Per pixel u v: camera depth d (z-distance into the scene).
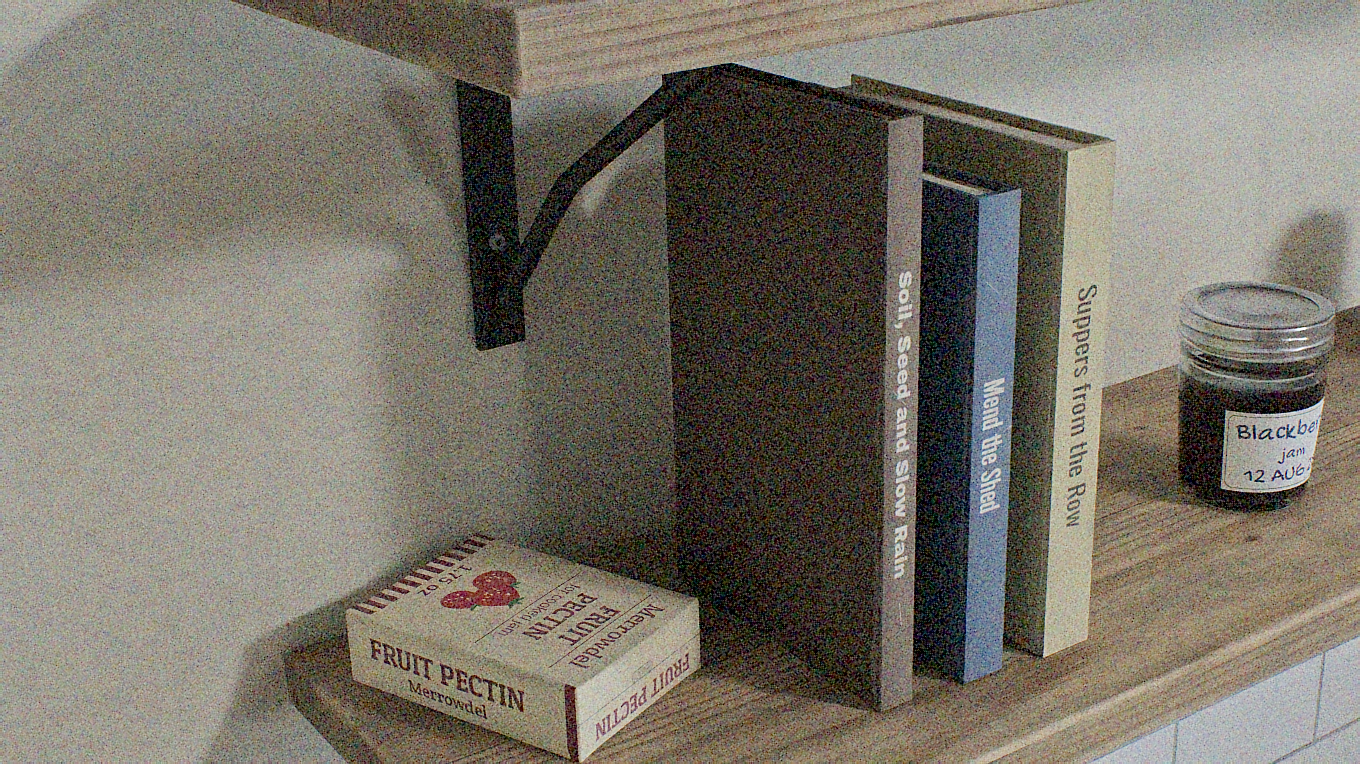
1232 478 0.920
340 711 0.780
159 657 0.795
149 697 0.798
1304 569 0.872
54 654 0.767
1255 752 1.296
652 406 0.908
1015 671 0.793
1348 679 1.338
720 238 0.782
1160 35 1.037
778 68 0.892
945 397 0.749
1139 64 1.034
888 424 0.718
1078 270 0.743
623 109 0.848
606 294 0.873
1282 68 1.106
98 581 0.769
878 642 0.754
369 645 0.785
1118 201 1.058
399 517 0.844
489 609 0.785
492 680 0.748
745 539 0.821
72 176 0.714
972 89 0.968
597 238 0.861
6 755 0.768
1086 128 1.025
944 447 0.757
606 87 0.840
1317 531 0.908
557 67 0.530
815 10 0.576
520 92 0.526
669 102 0.672
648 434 0.912
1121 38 1.020
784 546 0.796
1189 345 0.914
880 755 0.736
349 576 0.838
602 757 0.740
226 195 0.751
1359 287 1.215
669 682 0.781
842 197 0.705
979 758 0.732
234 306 0.768
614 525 0.916
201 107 0.735
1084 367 0.762
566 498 0.895
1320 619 0.840
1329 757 1.354
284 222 0.769
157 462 0.768
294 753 0.848
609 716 0.746
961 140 0.769
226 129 0.743
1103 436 1.025
